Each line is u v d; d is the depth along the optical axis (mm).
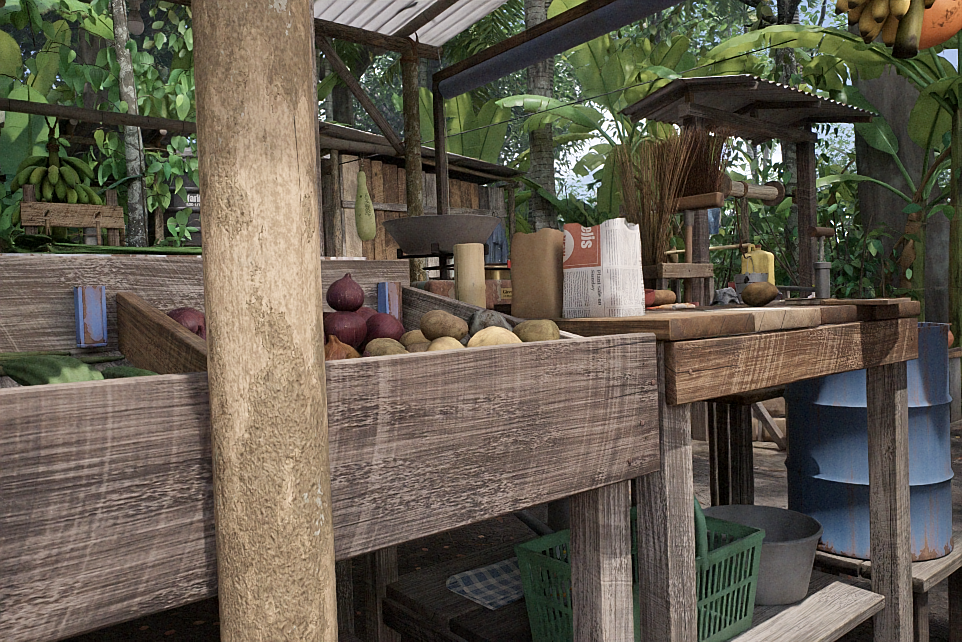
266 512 477
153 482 507
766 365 1022
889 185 6118
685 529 933
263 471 476
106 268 970
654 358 858
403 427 637
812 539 1327
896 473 1346
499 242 7893
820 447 1608
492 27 10734
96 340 933
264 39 473
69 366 590
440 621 1364
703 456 3754
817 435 1613
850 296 6167
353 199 6904
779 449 3834
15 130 3879
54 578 469
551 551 1370
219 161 473
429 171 7904
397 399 634
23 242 1053
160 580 510
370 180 7021
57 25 7974
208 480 531
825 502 1604
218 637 1879
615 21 2607
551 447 751
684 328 901
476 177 8204
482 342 777
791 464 1704
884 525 1366
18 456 457
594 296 1033
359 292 1032
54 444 470
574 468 772
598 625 858
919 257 6062
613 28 2644
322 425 505
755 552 1250
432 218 1357
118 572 493
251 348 473
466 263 1251
